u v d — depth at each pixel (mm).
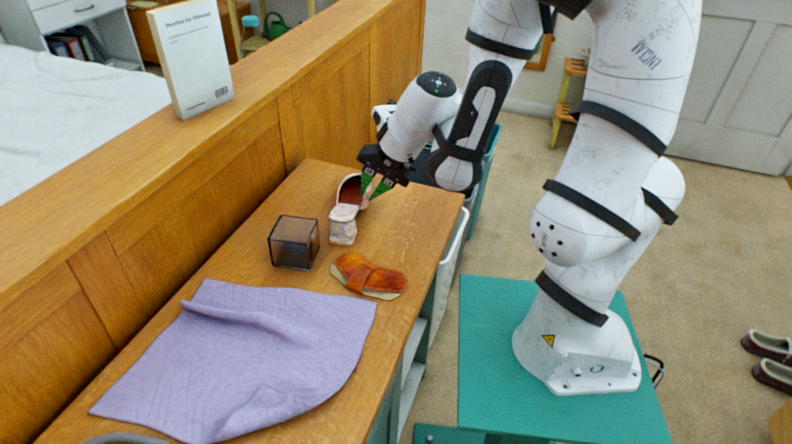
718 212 2503
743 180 2748
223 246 1009
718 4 2391
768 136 2673
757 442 1553
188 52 880
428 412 1590
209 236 1006
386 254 1009
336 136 1514
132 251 811
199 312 849
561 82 3088
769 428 1591
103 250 748
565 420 772
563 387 818
